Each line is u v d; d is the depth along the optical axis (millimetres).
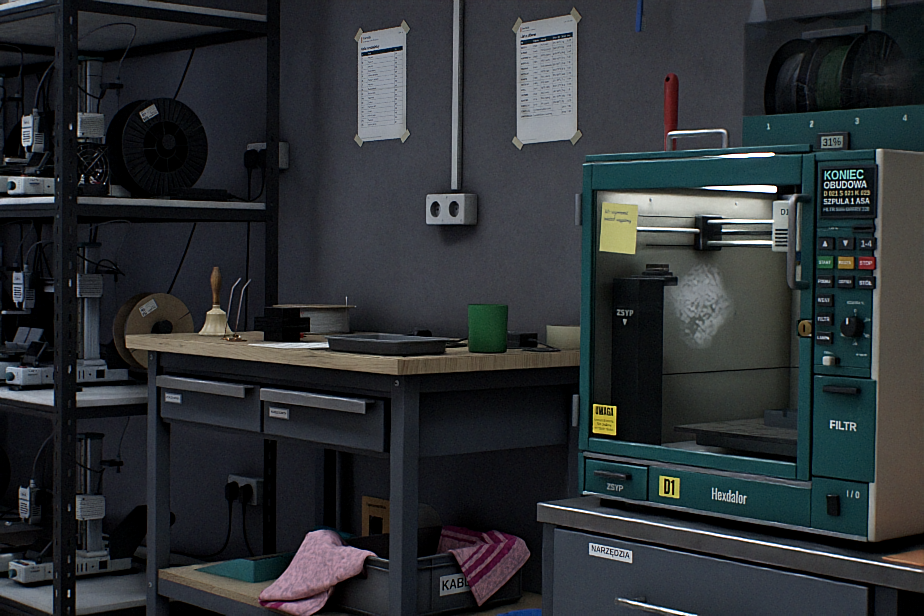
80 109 4163
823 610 2217
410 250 3964
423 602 3298
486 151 3754
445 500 3879
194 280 4694
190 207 3983
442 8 3863
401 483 3114
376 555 3307
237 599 3555
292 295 4334
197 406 3649
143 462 4922
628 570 2486
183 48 4476
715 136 3248
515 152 3682
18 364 4180
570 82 3547
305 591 3359
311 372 3339
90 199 3807
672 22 3328
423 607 3298
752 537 2332
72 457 3794
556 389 3433
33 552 4102
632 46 3411
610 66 3459
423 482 3939
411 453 3124
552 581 2627
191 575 3735
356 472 4136
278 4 4130
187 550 4742
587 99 3511
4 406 3991
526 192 3657
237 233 4526
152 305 4178
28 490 4224
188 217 3980
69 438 5267
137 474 4949
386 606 3265
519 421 3366
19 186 4026
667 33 3338
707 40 3260
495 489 3747
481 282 3773
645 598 2459
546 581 2637
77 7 3764
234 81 4527
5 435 5610
